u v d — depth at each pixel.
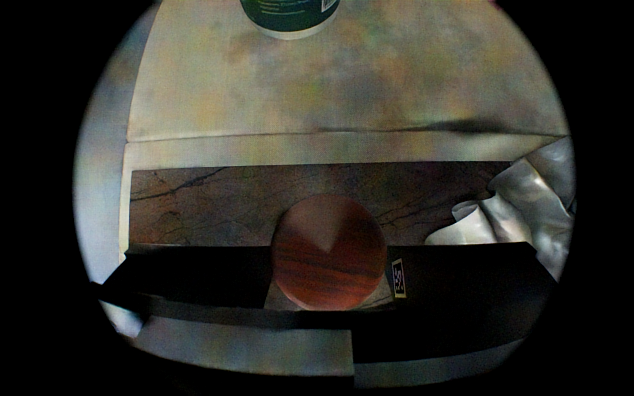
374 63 0.211
